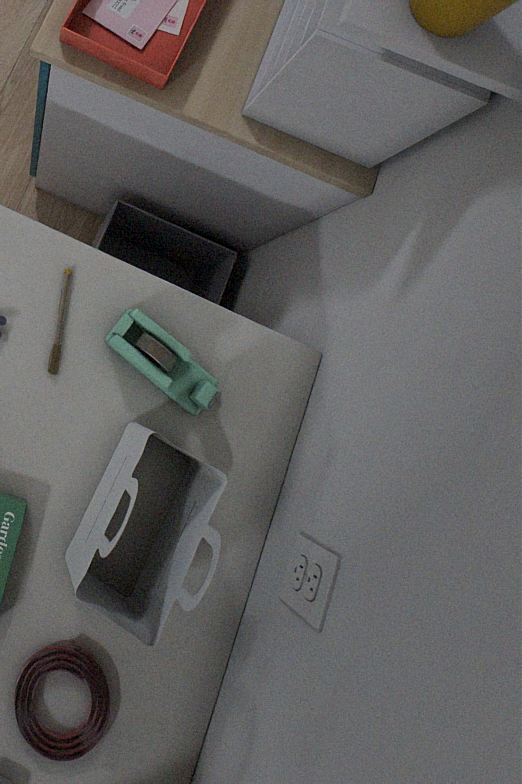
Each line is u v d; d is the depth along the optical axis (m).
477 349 0.676
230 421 0.980
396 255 0.922
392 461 0.733
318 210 1.246
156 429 0.976
